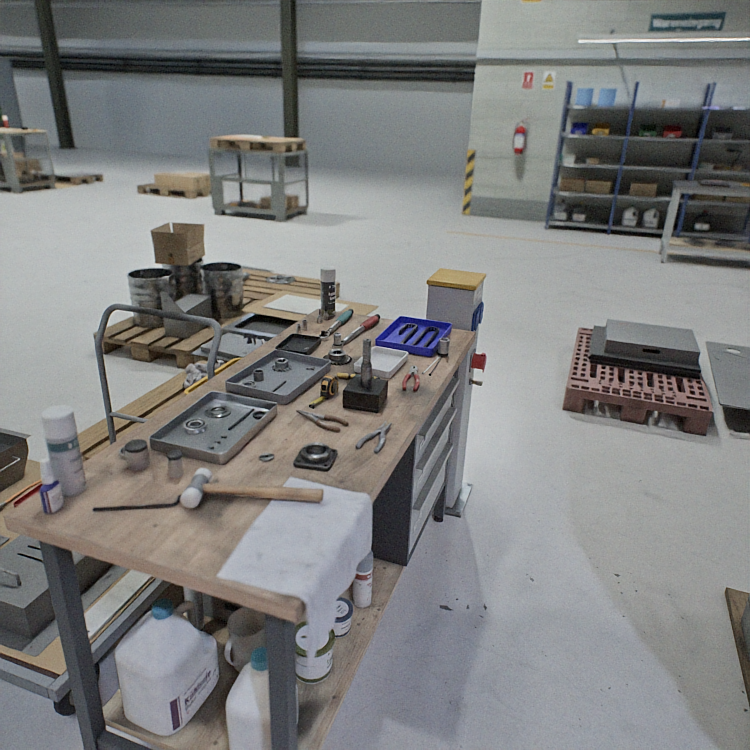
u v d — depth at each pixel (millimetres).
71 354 4420
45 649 1832
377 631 2213
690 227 9079
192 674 1623
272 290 5516
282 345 2249
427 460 2128
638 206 9313
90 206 9890
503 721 1914
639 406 3666
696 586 2477
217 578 1177
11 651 1824
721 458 3380
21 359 4314
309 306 4871
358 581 1992
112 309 2373
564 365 4506
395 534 2179
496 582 2455
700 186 7109
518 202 9890
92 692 1589
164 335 4427
